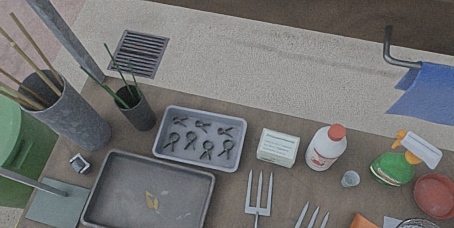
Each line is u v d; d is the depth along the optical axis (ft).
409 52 6.279
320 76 6.176
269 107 5.984
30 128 4.337
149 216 2.767
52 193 2.868
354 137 2.953
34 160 4.446
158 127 3.086
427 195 2.726
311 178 2.832
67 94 2.298
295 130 3.007
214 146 2.976
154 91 3.236
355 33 1.759
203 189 2.832
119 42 6.734
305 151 2.926
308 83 6.132
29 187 4.621
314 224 2.687
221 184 2.851
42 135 4.647
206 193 2.814
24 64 6.616
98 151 3.024
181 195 2.822
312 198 2.767
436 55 6.224
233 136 3.004
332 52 6.364
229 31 6.675
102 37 6.777
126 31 6.807
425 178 2.770
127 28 6.834
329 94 6.024
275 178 2.847
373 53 6.310
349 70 6.194
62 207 2.817
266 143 2.761
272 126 3.033
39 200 2.850
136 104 2.917
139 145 3.027
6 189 4.265
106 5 7.100
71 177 2.942
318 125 3.014
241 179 2.859
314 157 2.618
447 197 2.712
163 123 2.976
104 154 3.010
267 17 1.825
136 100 2.948
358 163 2.861
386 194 2.749
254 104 6.022
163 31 6.758
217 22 6.777
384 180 2.686
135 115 2.732
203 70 6.353
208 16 6.848
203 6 1.882
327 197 2.764
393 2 1.514
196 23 6.794
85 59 2.942
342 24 1.724
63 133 2.597
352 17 1.662
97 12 7.038
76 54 2.845
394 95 5.952
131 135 3.069
